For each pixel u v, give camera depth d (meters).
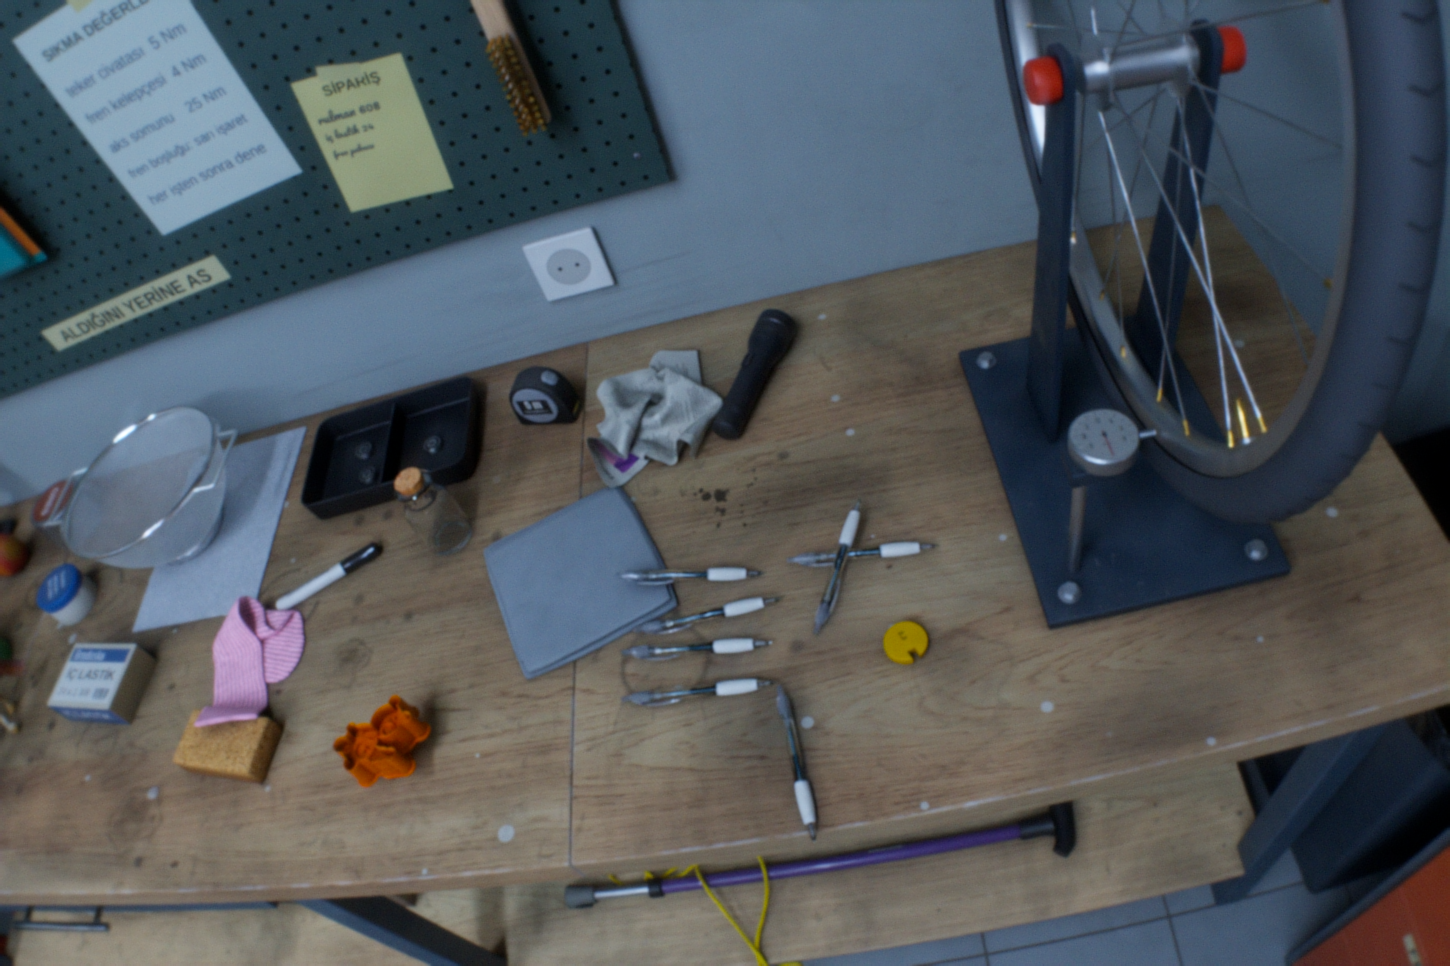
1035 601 0.778
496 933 1.393
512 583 0.927
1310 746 0.902
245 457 1.198
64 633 1.082
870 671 0.779
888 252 1.082
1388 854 1.127
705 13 0.852
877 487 0.899
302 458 1.166
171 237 0.967
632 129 0.920
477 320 1.126
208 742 0.872
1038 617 0.768
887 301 1.063
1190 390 0.856
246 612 0.982
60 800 0.908
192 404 1.195
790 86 0.916
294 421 1.222
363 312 1.103
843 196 1.021
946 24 0.867
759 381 1.000
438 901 1.450
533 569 0.930
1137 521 0.784
